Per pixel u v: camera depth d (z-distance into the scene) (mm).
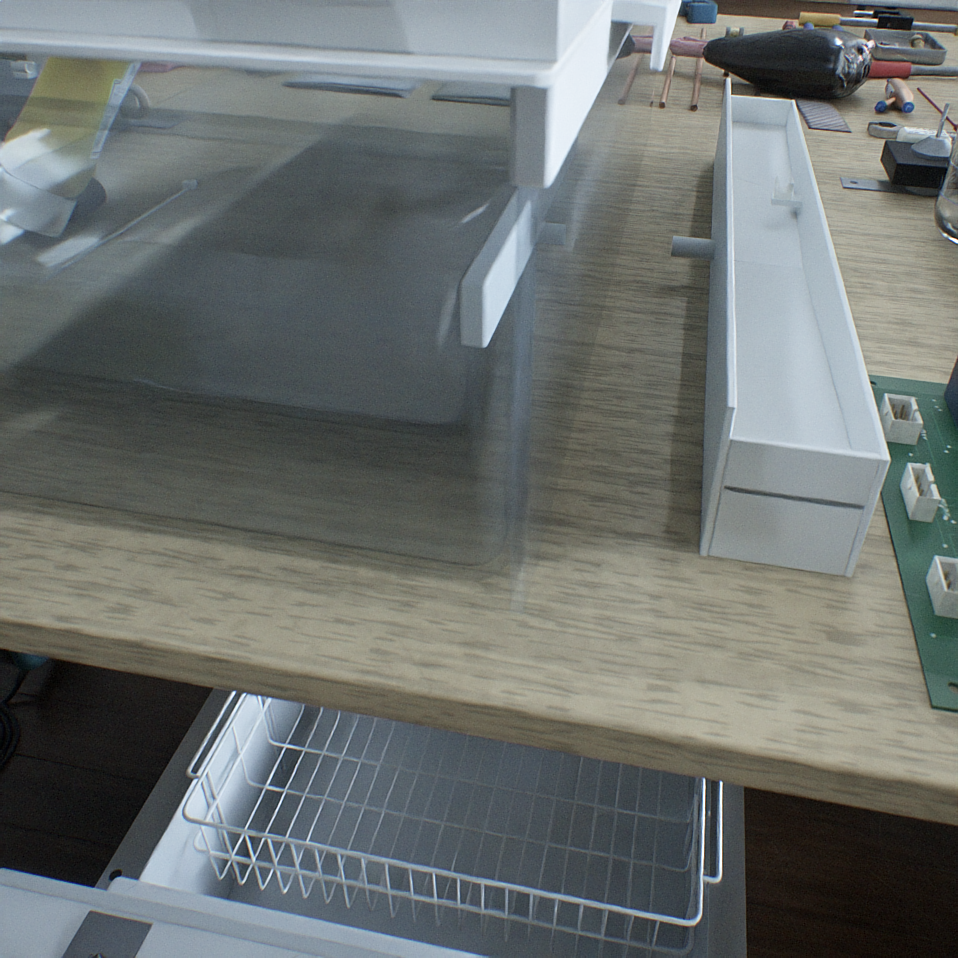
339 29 174
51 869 975
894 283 497
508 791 1031
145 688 1182
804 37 811
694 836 829
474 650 263
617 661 261
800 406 333
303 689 260
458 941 891
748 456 275
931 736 243
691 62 972
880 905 975
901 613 282
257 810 968
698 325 445
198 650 260
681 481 336
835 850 1027
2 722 1125
